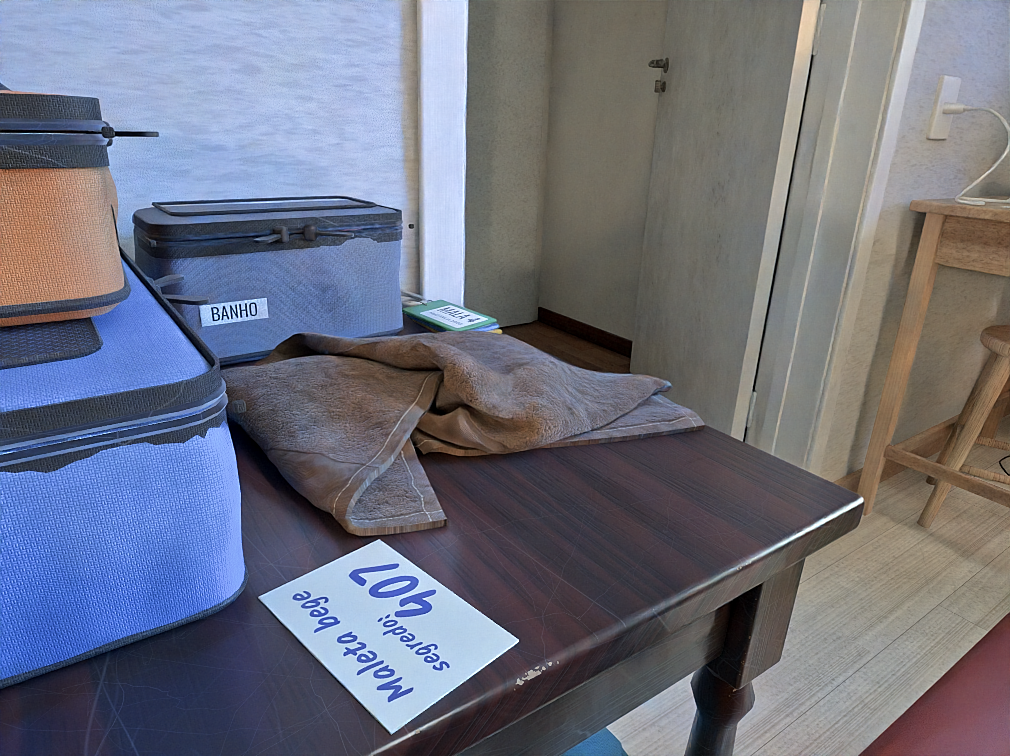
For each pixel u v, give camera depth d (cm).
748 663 38.1
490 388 38.8
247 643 24.4
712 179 169.2
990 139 150.8
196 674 22.9
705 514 33.9
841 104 125.5
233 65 58.8
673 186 198.6
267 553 29.5
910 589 132.2
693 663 37.0
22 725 20.6
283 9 59.7
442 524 32.0
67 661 22.1
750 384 153.9
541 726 30.3
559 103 272.0
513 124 264.9
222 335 50.2
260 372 40.9
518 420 38.3
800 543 32.8
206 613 24.6
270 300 51.6
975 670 17.2
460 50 69.3
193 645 24.2
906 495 167.9
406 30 66.7
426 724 21.4
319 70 63.2
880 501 164.7
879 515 158.4
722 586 29.5
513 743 29.4
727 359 160.3
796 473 38.3
